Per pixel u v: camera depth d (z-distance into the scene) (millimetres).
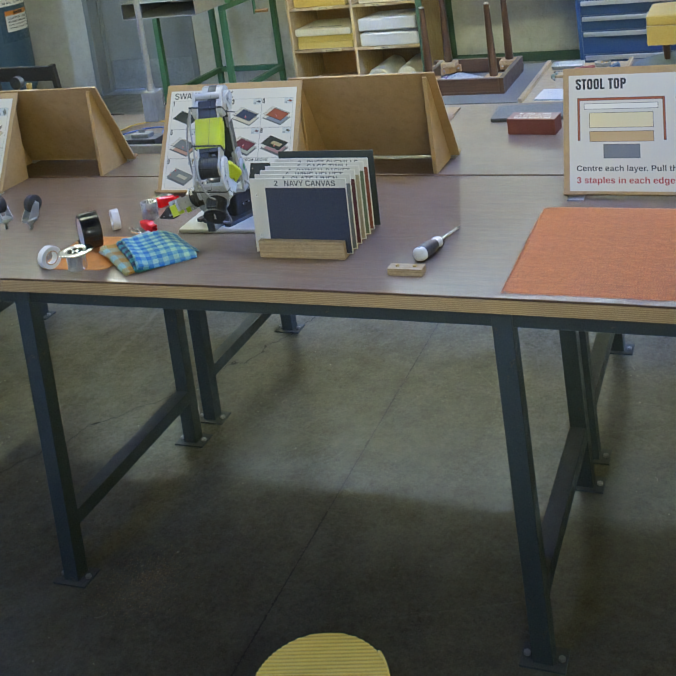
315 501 2964
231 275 2420
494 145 3142
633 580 2512
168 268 2516
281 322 4029
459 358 3648
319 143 3163
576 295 2086
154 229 2780
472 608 2488
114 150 3448
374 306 2233
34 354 2668
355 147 3181
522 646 2358
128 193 3155
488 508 2835
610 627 2380
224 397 3599
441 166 2984
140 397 3680
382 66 7405
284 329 4030
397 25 7247
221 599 2630
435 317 2235
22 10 8527
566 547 2650
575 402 2825
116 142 3461
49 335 4289
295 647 2100
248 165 3004
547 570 2321
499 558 2641
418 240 2479
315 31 7482
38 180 3430
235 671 2397
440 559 2665
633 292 2068
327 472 3091
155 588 2704
